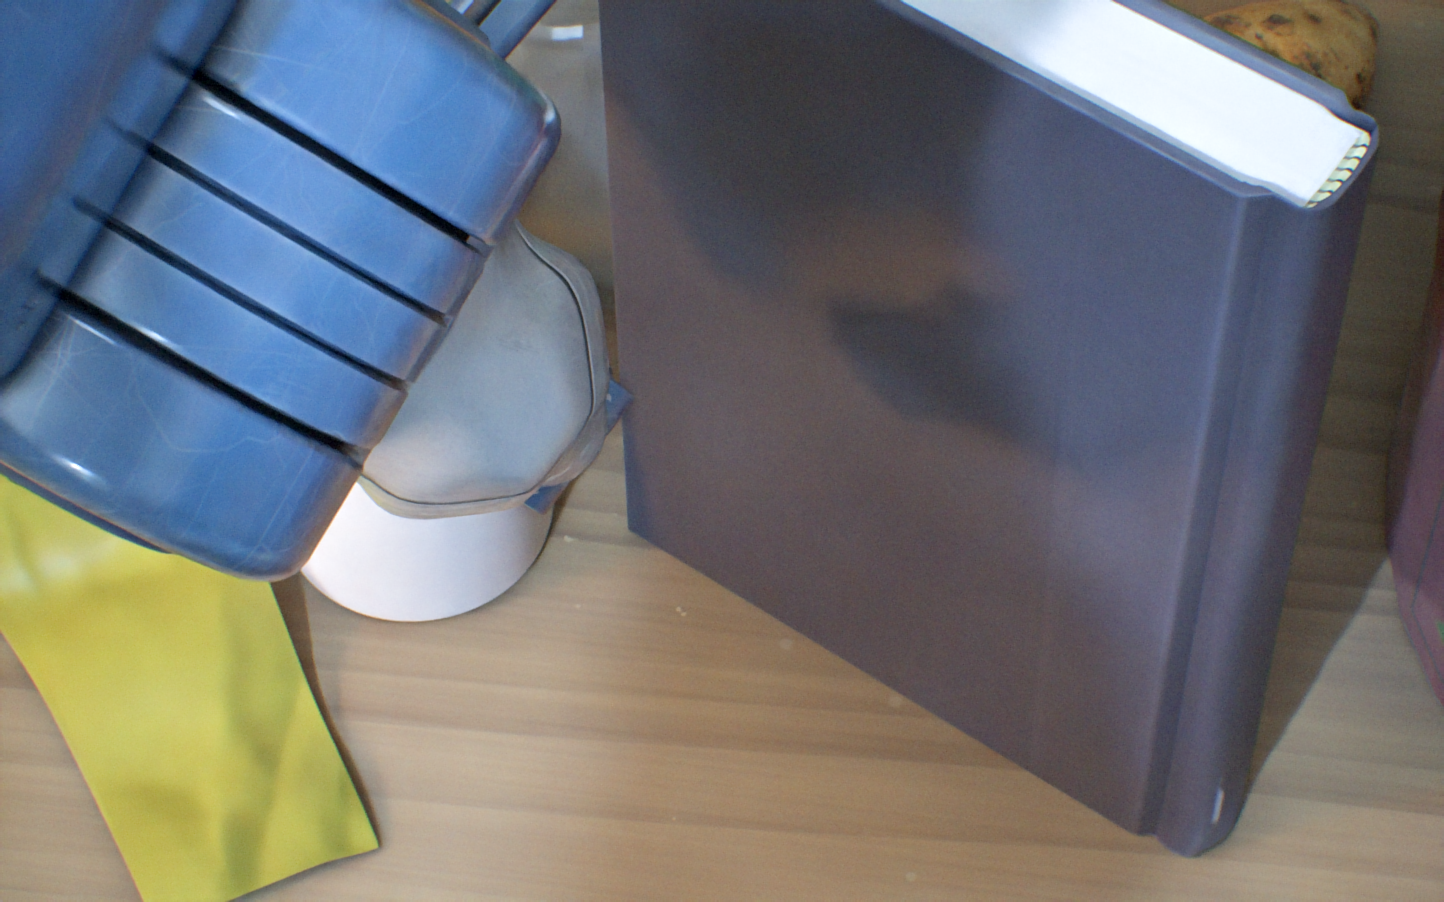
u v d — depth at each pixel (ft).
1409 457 2.677
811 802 2.661
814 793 2.665
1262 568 2.344
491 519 2.685
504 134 1.438
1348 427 2.843
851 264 2.334
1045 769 2.654
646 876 2.627
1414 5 3.080
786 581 2.692
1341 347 2.885
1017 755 2.665
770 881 2.625
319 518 1.474
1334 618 2.747
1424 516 2.636
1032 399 2.317
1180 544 2.332
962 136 2.161
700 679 2.718
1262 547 2.320
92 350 1.383
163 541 1.417
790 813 2.656
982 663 2.599
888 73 2.162
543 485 2.108
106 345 1.384
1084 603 2.455
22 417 1.383
